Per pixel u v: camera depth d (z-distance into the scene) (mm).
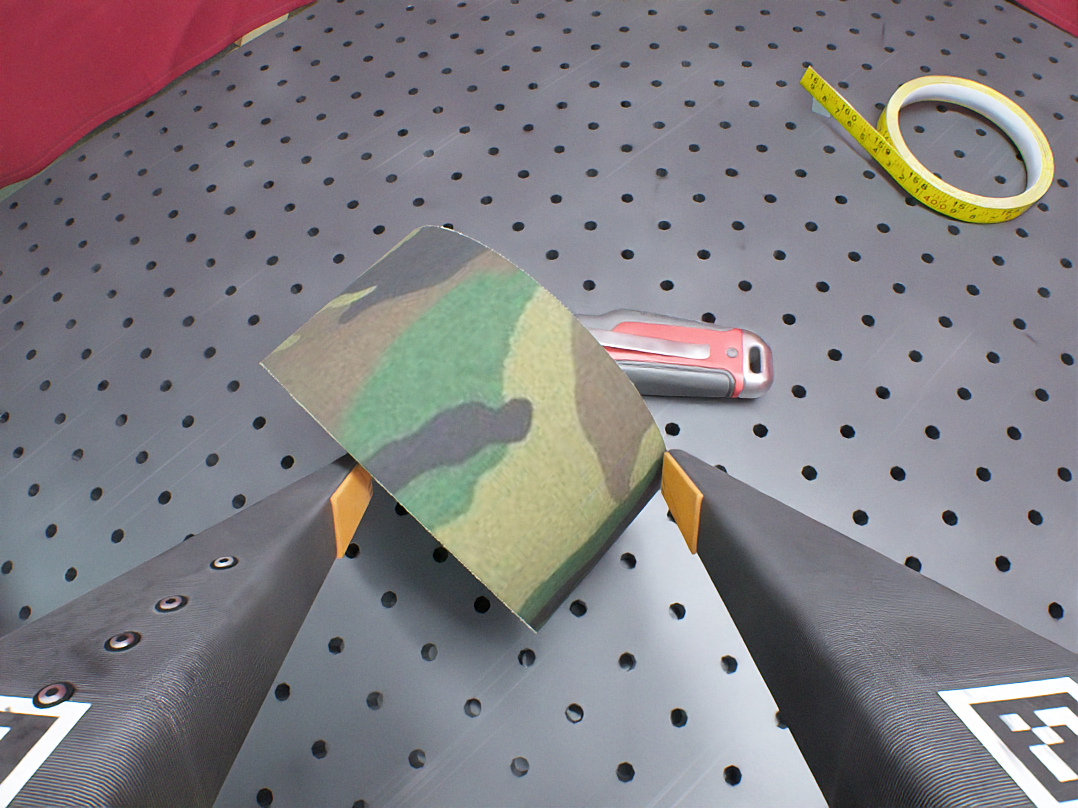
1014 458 225
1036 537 211
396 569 225
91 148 347
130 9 322
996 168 288
